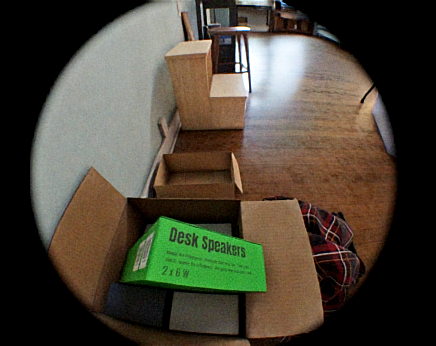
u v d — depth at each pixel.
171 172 0.774
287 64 1.819
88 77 0.327
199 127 0.986
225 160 0.712
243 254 0.278
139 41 0.532
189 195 0.597
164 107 0.822
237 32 0.967
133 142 0.543
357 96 1.259
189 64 0.715
